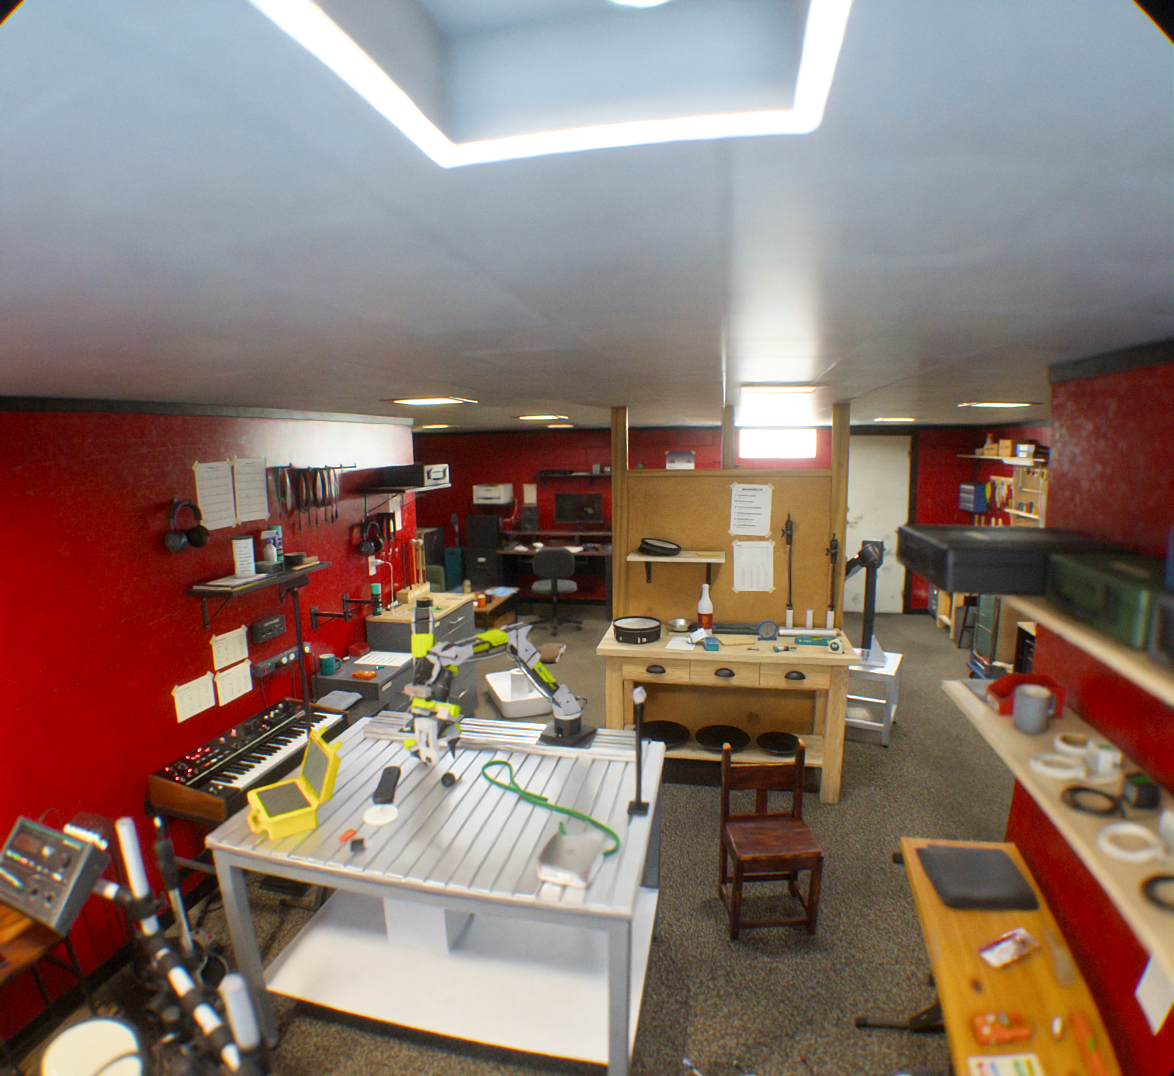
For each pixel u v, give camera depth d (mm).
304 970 1885
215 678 2673
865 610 4007
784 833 2425
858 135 439
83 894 1358
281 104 380
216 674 2679
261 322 1065
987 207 559
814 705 3692
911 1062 1703
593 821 1778
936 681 4922
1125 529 1313
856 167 496
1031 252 680
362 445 3832
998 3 261
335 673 3389
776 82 421
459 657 1939
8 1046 1482
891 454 6765
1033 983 1185
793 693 3709
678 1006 2027
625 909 1429
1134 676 847
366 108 398
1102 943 1231
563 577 6427
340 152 461
